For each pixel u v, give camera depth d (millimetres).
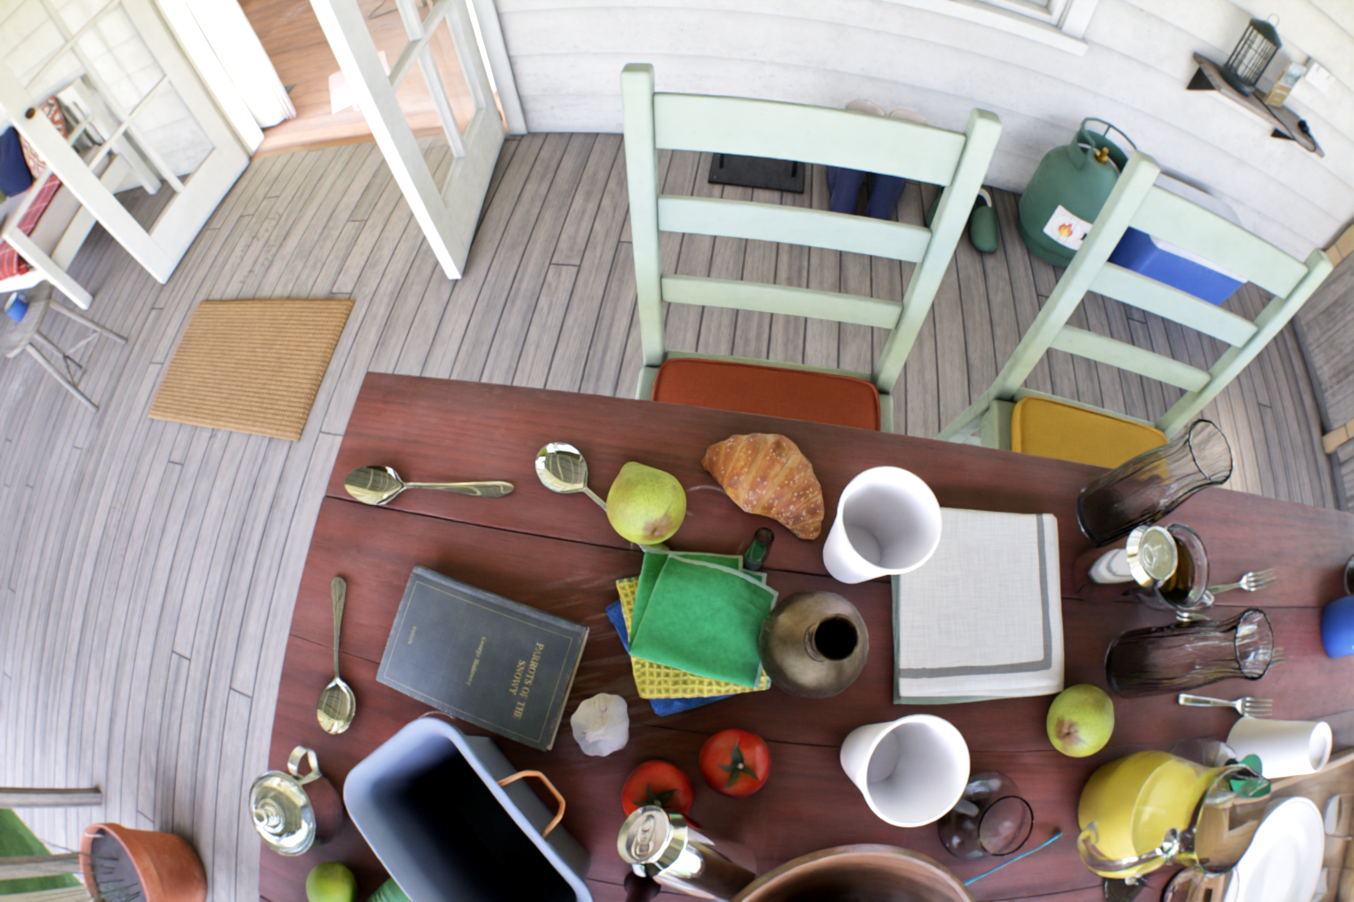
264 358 1563
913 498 502
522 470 640
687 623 550
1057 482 622
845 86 1561
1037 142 1551
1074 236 1476
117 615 1279
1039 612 549
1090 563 543
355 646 570
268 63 1743
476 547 610
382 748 407
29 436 1531
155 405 1524
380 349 1572
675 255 1655
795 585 591
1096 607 568
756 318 1573
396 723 542
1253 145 1175
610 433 653
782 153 631
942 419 1461
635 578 580
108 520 1393
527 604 588
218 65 1598
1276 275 561
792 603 499
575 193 1760
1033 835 482
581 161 1816
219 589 1320
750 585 574
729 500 624
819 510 591
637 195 702
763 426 653
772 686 556
